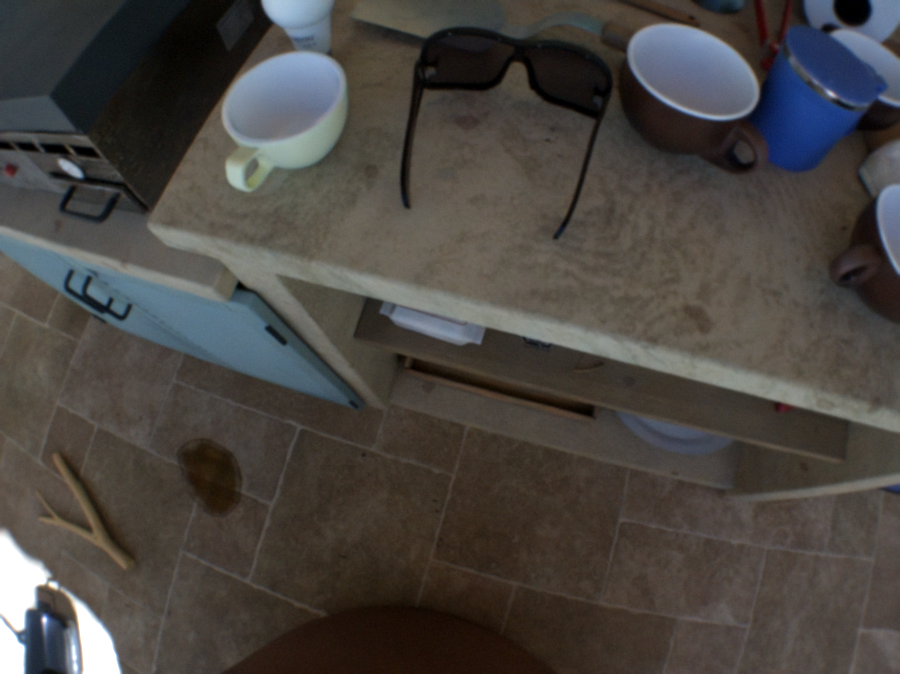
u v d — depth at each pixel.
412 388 1.165
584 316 0.320
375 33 0.433
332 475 1.158
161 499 1.147
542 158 0.368
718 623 0.974
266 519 1.126
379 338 0.784
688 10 0.436
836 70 0.270
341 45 0.430
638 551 1.056
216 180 0.379
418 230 0.350
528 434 1.113
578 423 1.115
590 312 0.321
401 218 0.354
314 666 0.567
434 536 1.097
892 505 1.015
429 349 0.773
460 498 1.126
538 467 1.142
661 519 1.078
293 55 0.347
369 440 1.185
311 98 0.378
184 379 1.264
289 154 0.329
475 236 0.346
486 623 1.019
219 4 0.495
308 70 0.359
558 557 1.064
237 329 0.696
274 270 0.378
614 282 0.328
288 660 0.601
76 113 0.352
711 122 0.298
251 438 1.199
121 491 1.156
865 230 0.278
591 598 1.025
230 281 0.527
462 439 1.176
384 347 0.788
